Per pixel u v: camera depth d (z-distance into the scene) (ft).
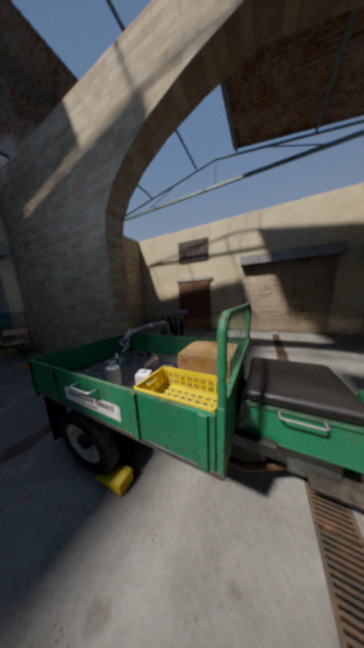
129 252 19.611
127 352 6.088
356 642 1.542
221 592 1.830
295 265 13.988
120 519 2.480
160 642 1.573
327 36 6.326
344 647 1.522
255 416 2.264
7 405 5.472
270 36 3.952
